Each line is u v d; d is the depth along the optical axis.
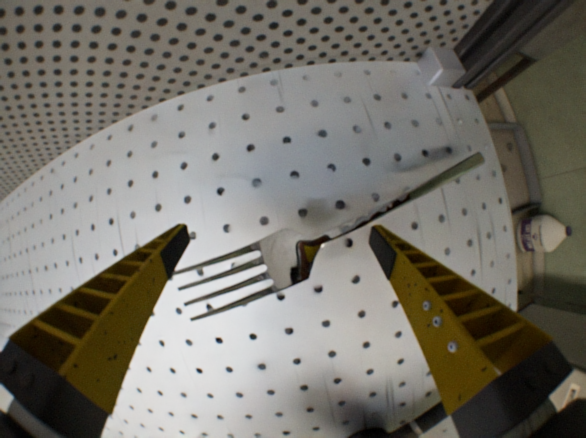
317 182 0.150
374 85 0.156
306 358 0.141
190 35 0.099
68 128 0.123
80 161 0.148
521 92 0.724
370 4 0.096
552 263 0.713
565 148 0.552
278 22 0.107
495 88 0.713
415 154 0.153
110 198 0.147
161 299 0.142
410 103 0.156
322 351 0.142
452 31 0.113
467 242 0.155
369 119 0.154
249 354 0.141
